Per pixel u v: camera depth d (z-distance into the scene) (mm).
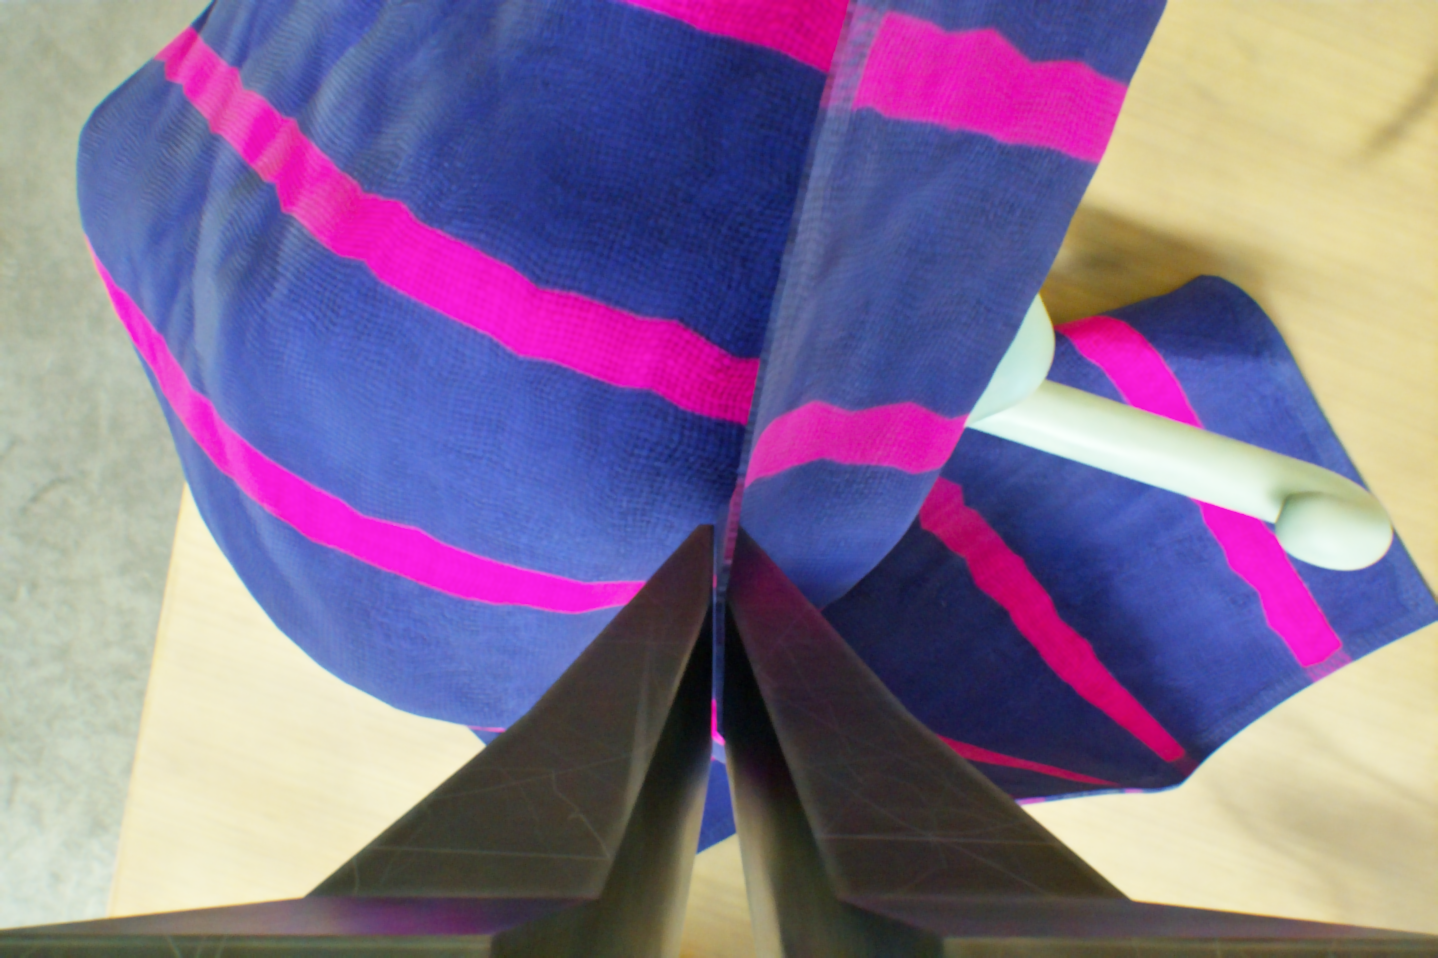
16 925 1406
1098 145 126
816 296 108
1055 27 114
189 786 263
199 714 255
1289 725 236
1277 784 242
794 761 85
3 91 1015
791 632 103
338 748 256
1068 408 167
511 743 87
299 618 166
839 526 141
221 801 264
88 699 1266
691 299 132
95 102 1013
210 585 242
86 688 1260
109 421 1133
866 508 141
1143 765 211
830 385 122
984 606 222
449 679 168
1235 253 201
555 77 133
